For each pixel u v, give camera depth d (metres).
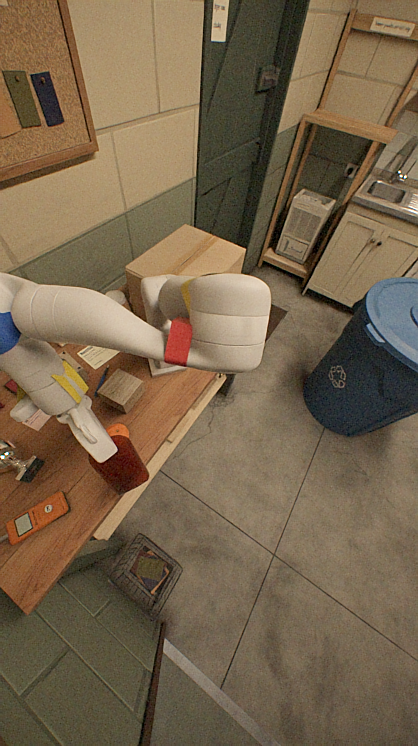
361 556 1.368
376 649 1.174
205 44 0.828
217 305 0.239
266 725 1.023
